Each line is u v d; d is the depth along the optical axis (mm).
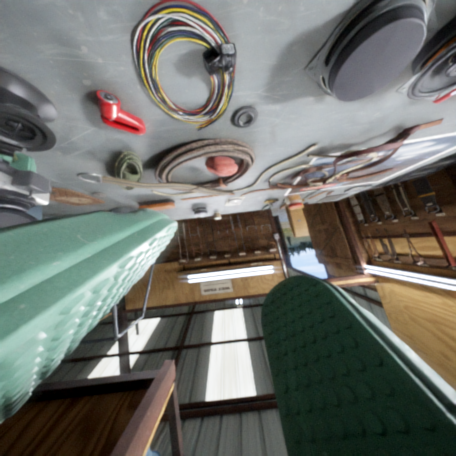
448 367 1506
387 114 292
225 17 142
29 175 218
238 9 138
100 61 163
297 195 764
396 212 1676
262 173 478
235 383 2782
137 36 147
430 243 1443
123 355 1974
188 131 275
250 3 136
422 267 1545
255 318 4308
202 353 3445
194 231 2265
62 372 3391
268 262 1982
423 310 1616
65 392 722
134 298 2108
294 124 289
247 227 2255
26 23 132
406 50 151
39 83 176
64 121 227
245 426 2113
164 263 2187
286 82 209
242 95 220
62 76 172
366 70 167
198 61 174
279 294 64
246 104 235
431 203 1325
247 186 586
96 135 260
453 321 1397
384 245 1819
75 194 469
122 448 450
